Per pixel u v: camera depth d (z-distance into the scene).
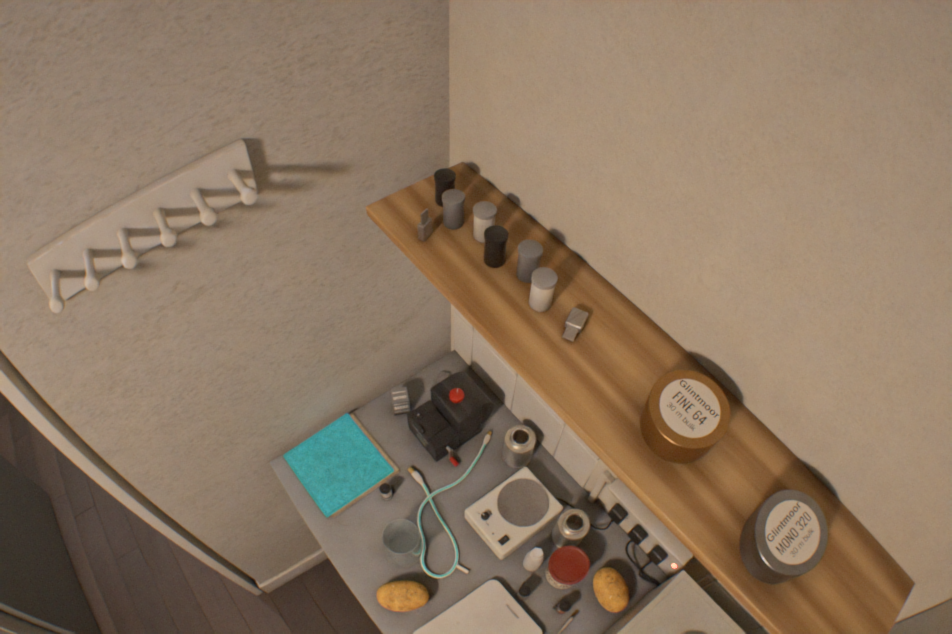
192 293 0.833
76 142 0.551
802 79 0.418
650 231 0.697
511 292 0.800
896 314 0.431
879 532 0.529
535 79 0.733
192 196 0.699
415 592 1.008
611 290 0.805
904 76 0.324
